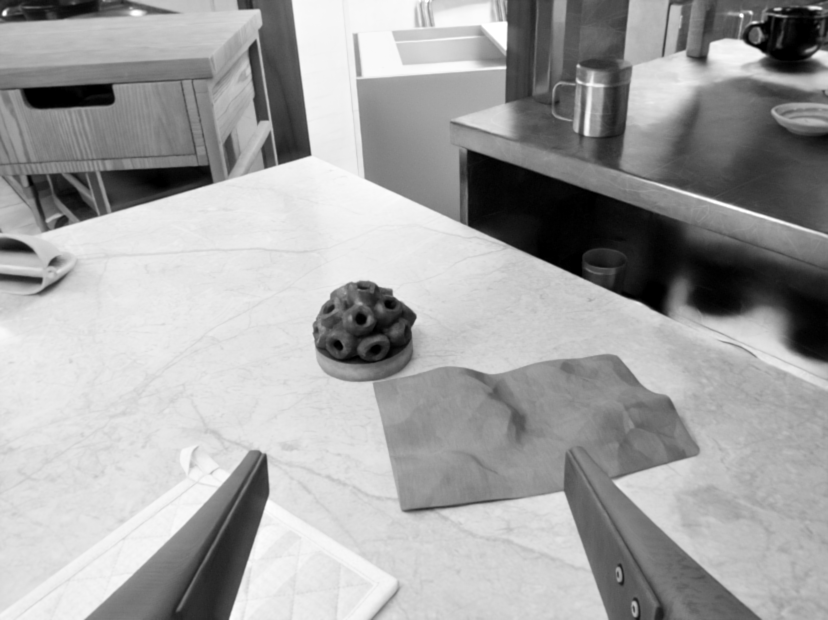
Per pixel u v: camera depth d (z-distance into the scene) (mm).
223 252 920
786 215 724
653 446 570
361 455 583
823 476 538
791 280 1099
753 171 830
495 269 843
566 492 168
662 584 111
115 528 529
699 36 1298
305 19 2644
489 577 476
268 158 1772
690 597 106
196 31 1403
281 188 1102
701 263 1216
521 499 533
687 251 1230
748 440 575
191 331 759
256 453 167
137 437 616
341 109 2890
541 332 724
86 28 1502
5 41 1414
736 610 103
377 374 665
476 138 1030
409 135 1764
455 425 595
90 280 872
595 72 919
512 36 1281
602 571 136
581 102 952
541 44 1071
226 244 940
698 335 705
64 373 705
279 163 2272
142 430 624
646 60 3059
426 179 1827
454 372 641
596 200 1351
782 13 1287
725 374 650
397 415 601
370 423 616
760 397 620
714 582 111
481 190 1142
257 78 1670
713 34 3069
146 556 497
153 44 1307
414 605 460
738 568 472
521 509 525
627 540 126
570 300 774
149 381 686
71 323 786
